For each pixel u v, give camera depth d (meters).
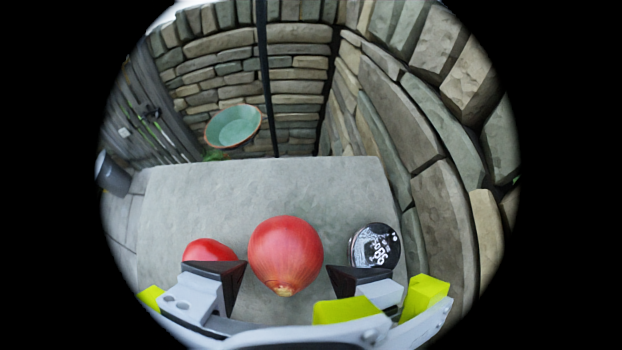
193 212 0.163
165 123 0.578
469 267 0.068
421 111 0.178
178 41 0.294
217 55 0.421
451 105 0.113
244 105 0.478
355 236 0.149
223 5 0.238
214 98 0.617
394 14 0.145
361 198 0.196
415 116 0.171
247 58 0.493
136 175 0.901
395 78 0.199
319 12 0.339
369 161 0.228
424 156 0.167
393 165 0.241
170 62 0.357
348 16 0.314
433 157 0.152
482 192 0.080
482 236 0.066
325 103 0.777
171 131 0.644
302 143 1.029
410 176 0.216
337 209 0.186
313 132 0.940
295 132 0.925
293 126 0.891
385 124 0.255
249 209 0.176
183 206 0.164
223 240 0.152
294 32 0.408
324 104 0.783
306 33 0.416
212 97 0.605
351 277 0.067
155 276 0.100
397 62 0.199
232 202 0.178
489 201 0.069
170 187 0.175
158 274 0.104
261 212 0.176
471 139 0.101
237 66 0.495
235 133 0.462
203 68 0.467
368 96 0.331
